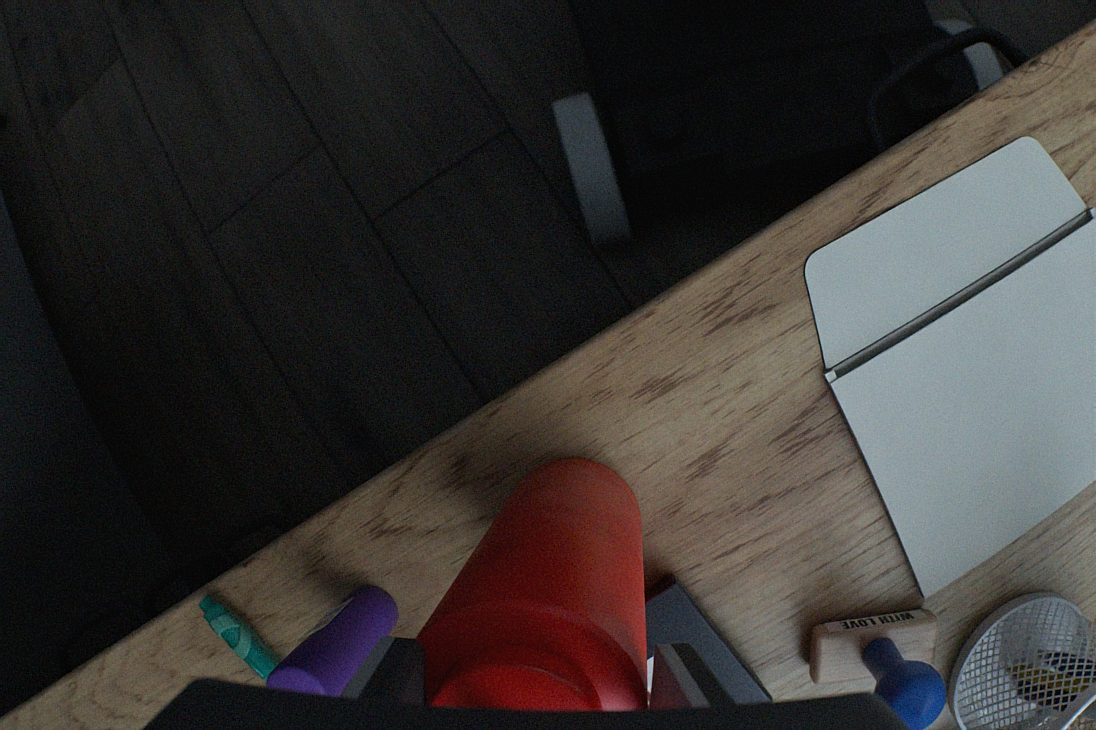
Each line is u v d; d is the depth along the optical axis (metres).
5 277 0.889
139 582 0.865
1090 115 0.271
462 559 0.312
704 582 0.303
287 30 1.049
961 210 0.281
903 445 0.286
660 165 0.807
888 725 0.077
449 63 1.031
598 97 1.016
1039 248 0.278
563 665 0.143
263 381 1.089
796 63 0.803
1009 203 0.278
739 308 0.294
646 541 0.304
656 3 0.834
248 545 1.112
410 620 0.316
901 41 0.781
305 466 1.092
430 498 0.311
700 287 0.295
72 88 1.093
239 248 1.079
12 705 0.545
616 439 0.302
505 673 0.137
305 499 1.096
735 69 0.811
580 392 0.302
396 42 1.035
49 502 0.782
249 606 0.323
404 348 1.065
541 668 0.138
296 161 1.061
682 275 1.023
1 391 0.786
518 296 1.045
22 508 0.727
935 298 0.285
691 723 0.082
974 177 0.279
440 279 1.054
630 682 0.147
